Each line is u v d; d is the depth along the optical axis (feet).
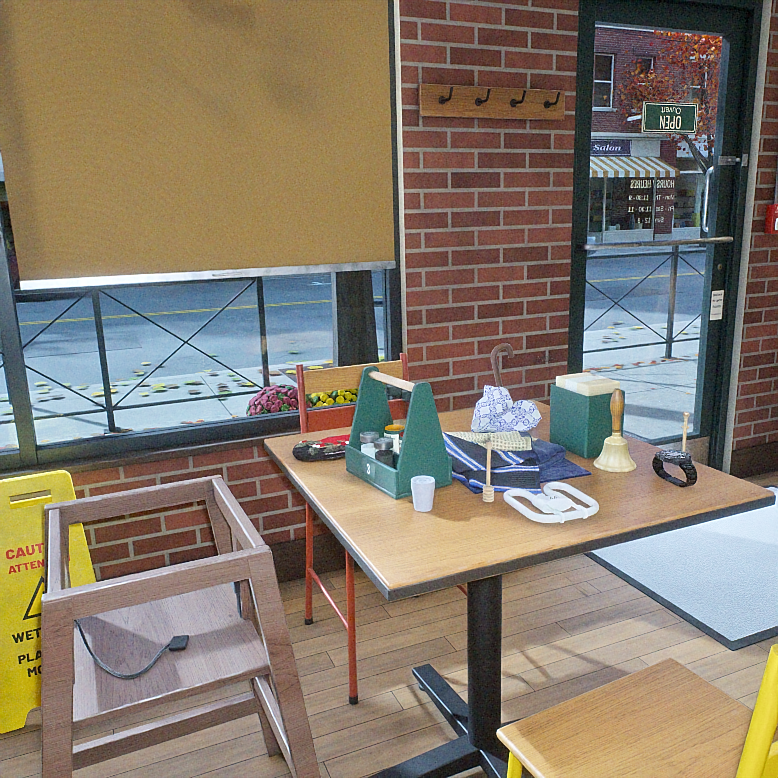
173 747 5.654
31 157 6.175
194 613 4.553
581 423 4.775
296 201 7.163
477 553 3.496
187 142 6.646
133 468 7.275
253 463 7.775
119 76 6.313
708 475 4.431
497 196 8.281
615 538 3.709
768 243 10.156
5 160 6.103
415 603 7.663
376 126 7.329
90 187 6.404
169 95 6.503
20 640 5.954
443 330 8.366
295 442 5.341
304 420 6.797
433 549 3.552
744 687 6.162
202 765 5.457
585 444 4.768
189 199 6.757
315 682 6.399
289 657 3.975
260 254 7.130
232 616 4.505
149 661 4.065
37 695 5.980
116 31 6.232
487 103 7.917
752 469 10.980
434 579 3.306
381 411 4.740
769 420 10.941
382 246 7.627
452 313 8.366
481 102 7.796
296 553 8.180
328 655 6.791
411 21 7.454
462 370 8.582
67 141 6.258
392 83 7.644
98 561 7.330
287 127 6.978
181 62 6.486
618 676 6.358
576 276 9.236
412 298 8.121
